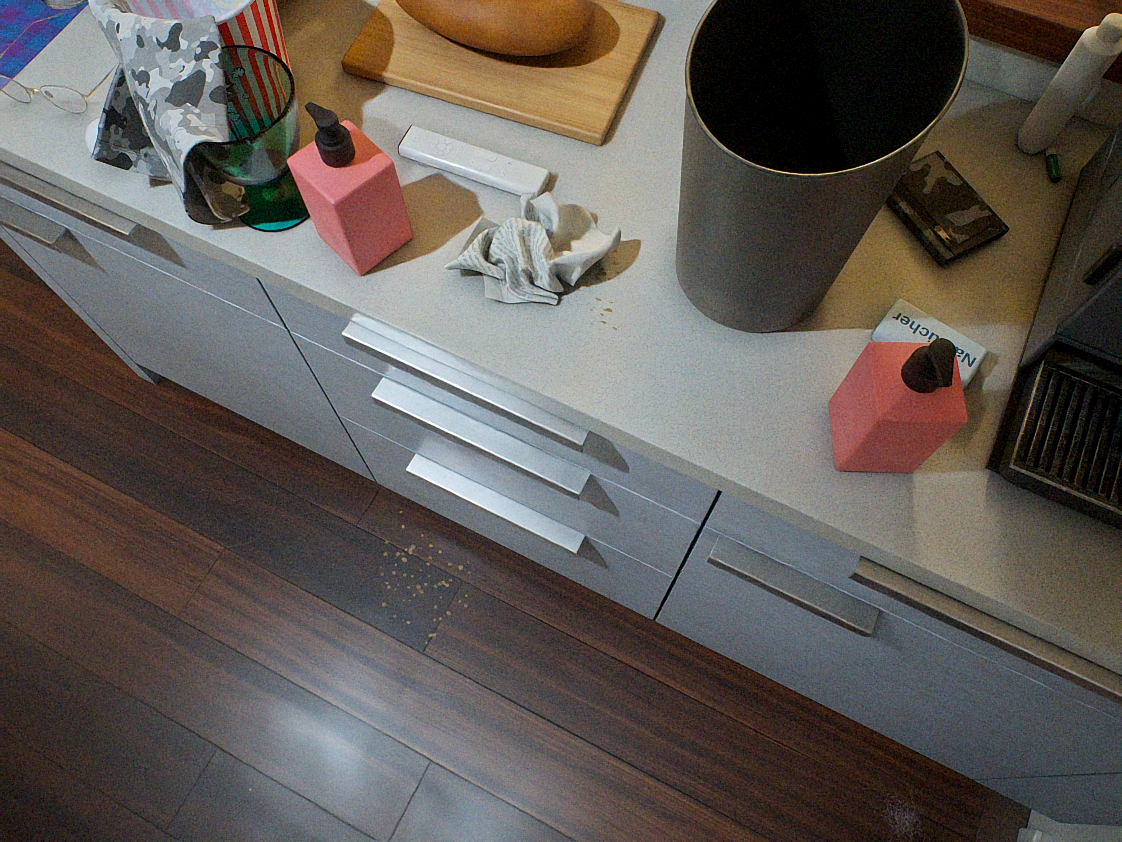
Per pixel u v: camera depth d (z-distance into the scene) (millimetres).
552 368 884
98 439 1842
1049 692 955
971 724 1193
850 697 1375
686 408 865
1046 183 980
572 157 998
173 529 1759
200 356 1481
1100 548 804
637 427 857
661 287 924
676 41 1073
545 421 906
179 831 1529
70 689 1630
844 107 829
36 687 1632
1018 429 810
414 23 1063
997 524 814
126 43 833
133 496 1789
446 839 1522
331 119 786
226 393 1632
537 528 1304
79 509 1778
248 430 1850
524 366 885
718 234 738
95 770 1571
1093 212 855
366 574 1719
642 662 1646
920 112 730
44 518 1770
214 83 829
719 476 840
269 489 1794
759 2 736
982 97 1034
